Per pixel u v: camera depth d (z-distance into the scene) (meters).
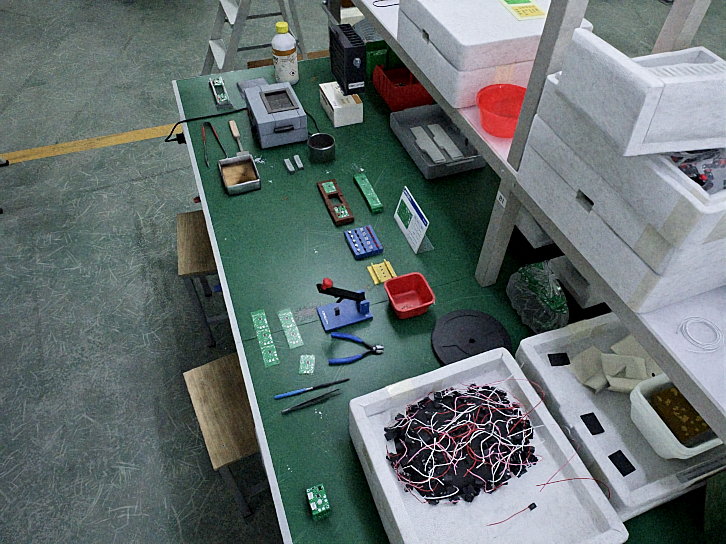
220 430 1.324
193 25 3.843
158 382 1.906
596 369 1.044
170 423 1.803
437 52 1.143
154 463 1.711
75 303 2.135
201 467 1.706
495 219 1.120
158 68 3.415
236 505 1.630
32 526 1.577
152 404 1.849
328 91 1.718
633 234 0.735
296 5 4.117
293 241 1.356
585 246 0.839
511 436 0.895
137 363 1.957
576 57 0.699
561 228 0.886
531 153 0.909
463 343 1.139
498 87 1.137
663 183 0.659
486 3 1.171
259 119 1.546
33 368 1.933
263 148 1.620
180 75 3.362
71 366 1.942
